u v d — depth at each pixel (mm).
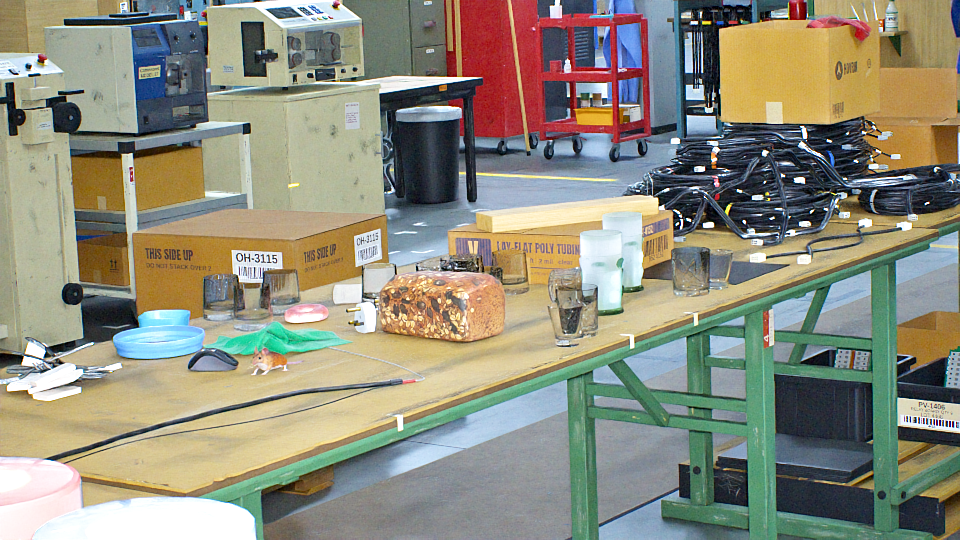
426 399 3869
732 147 5918
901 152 6324
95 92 9483
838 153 6049
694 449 6130
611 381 7985
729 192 5607
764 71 6046
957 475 6078
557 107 16874
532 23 15242
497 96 15048
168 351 4307
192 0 15632
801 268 5033
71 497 855
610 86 15984
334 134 10720
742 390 7732
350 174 10839
